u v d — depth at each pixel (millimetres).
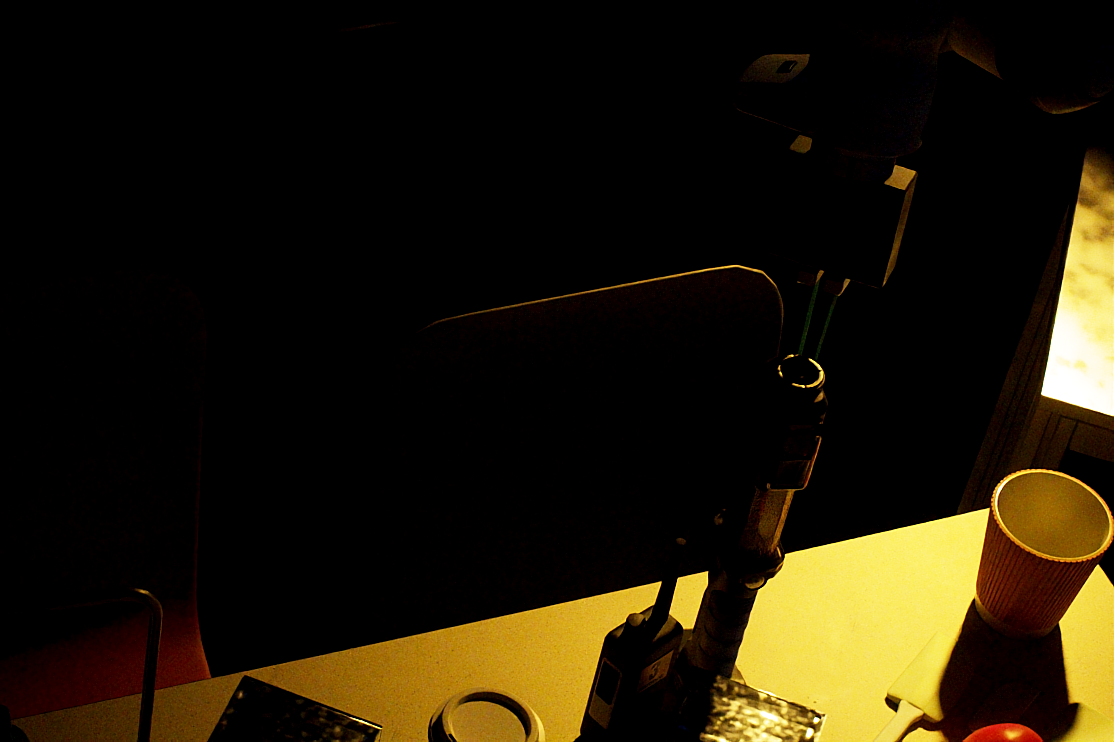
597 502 2639
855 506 3560
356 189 3838
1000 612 2380
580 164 3952
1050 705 2350
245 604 3286
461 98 4014
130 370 2489
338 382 3570
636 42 3825
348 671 2258
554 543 2641
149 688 2012
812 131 1988
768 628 2363
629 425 2610
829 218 2032
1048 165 4126
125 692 2588
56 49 3951
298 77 3990
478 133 3964
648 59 4149
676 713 2139
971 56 1995
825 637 2366
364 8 4128
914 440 3663
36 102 3863
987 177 4081
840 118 1970
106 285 2435
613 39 4170
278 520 3388
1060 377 2597
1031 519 2413
